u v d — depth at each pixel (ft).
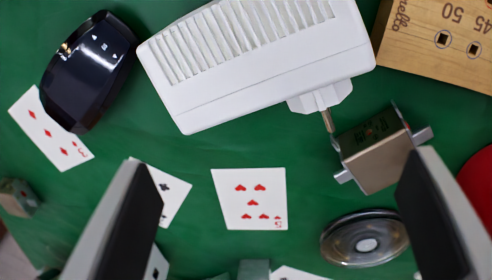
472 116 0.606
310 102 0.465
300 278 1.151
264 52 0.375
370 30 0.532
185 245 1.085
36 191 1.031
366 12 0.512
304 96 0.460
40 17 0.582
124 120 0.743
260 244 1.016
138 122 0.741
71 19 0.582
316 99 0.449
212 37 0.375
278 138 0.720
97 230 0.170
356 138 0.636
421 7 0.429
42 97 0.643
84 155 0.844
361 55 0.354
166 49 0.393
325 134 0.696
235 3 0.354
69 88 0.594
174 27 0.383
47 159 0.891
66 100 0.616
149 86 0.671
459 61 0.472
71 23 0.588
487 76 0.476
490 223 0.539
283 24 0.351
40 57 0.650
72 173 0.914
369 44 0.348
